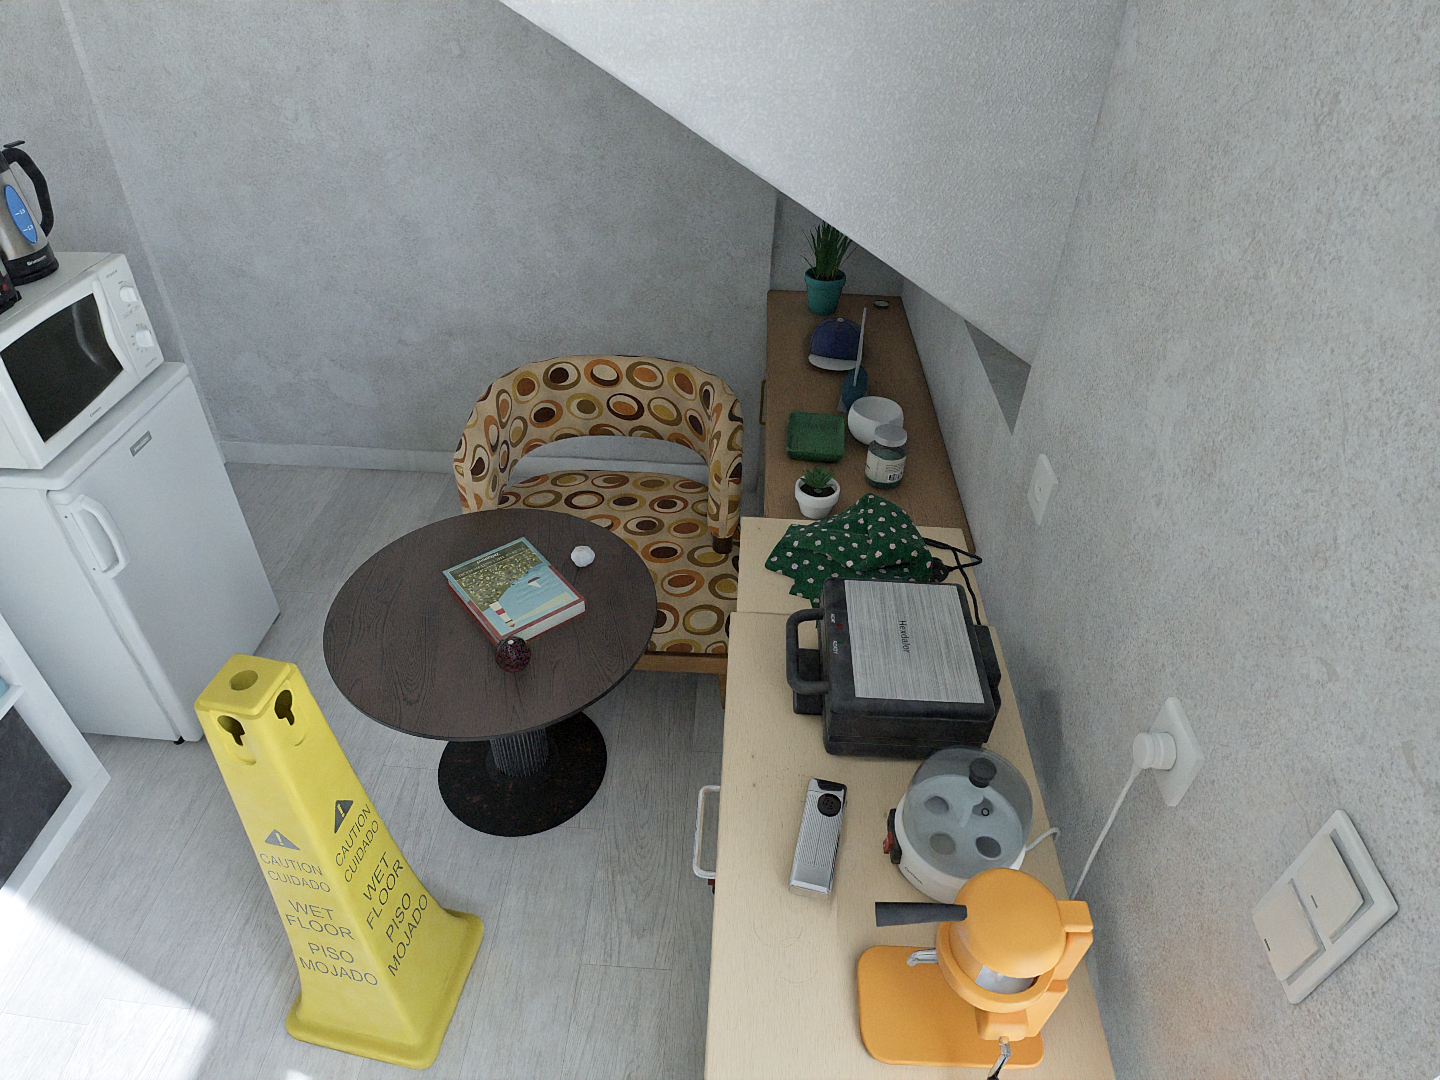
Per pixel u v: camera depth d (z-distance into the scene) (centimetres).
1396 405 59.0
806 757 115.0
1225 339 82.2
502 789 205.6
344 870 133.6
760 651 130.1
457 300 271.9
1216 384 83.6
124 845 191.7
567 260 262.1
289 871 132.3
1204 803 81.4
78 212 234.1
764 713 120.8
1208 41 86.4
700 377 226.0
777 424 200.7
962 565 145.6
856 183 123.3
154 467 190.4
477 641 172.2
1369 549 61.2
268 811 123.0
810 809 105.8
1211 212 85.5
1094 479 112.5
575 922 183.0
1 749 174.6
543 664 168.0
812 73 114.5
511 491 234.6
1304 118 70.3
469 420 208.9
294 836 125.7
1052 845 105.4
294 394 296.3
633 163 243.2
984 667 113.3
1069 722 116.2
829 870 99.4
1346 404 64.4
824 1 108.9
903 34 110.9
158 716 206.5
